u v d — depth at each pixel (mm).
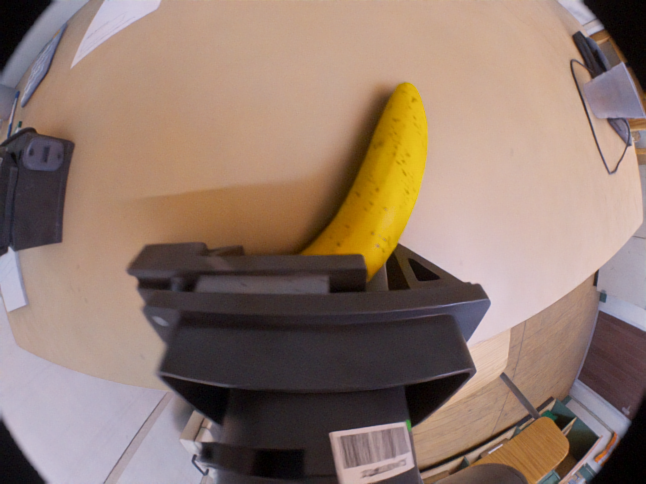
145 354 152
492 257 148
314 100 133
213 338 56
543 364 1035
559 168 139
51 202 116
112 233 139
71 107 120
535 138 136
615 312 758
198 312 59
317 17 123
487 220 144
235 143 135
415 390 84
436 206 142
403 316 60
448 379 59
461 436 1077
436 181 140
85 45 105
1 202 52
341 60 129
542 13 102
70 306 146
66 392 283
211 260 77
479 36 123
